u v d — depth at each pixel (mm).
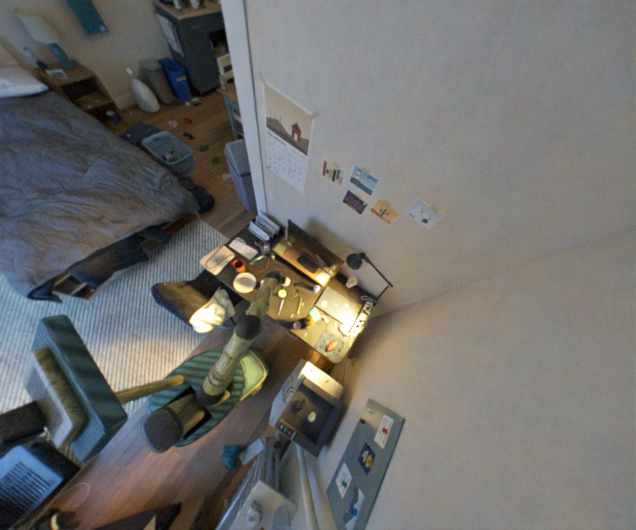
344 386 1661
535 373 540
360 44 581
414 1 470
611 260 544
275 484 1285
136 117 2702
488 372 659
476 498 483
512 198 660
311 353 2158
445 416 695
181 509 1484
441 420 699
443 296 1195
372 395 1197
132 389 611
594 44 386
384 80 614
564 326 548
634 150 453
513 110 514
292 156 1058
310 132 893
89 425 331
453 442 616
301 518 1038
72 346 346
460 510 495
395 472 728
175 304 1293
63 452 1482
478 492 487
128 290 1954
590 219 589
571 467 385
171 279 2086
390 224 1042
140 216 1760
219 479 1634
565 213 612
